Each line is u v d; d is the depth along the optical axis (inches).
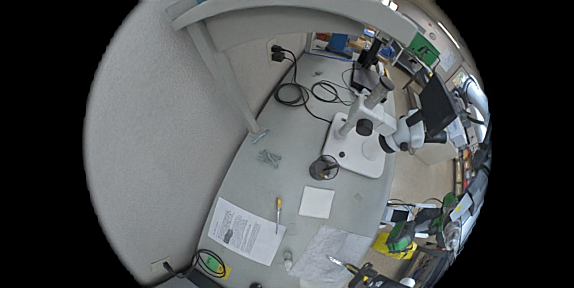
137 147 4.26
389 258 31.07
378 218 14.61
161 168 7.05
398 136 9.90
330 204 15.92
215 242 13.51
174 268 6.48
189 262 11.22
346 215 15.31
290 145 19.11
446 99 3.01
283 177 17.49
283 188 16.96
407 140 8.93
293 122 20.45
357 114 10.86
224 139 16.11
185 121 8.69
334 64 26.39
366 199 15.96
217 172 17.08
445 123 3.49
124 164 3.03
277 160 18.34
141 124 4.31
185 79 6.82
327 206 15.84
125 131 2.95
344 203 15.98
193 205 12.75
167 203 7.98
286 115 20.92
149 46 2.32
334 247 13.49
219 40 4.95
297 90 22.88
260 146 19.08
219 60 6.64
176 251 8.36
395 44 83.30
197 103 9.29
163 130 6.56
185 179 10.59
